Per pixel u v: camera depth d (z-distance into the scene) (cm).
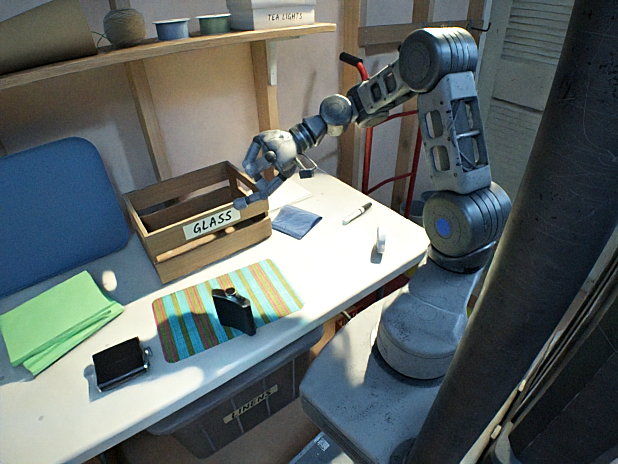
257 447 121.6
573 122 13.5
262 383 111.2
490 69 174.1
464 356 24.7
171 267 85.2
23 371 66.2
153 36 92.5
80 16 59.3
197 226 84.2
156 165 103.5
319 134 70.0
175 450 120.4
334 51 131.0
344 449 49.4
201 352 70.8
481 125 53.5
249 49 111.1
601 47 11.6
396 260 92.3
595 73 12.1
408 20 145.2
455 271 59.2
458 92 50.6
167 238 80.8
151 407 61.0
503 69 168.5
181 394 63.4
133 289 86.0
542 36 148.1
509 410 49.3
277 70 120.9
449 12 157.8
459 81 50.5
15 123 81.8
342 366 54.6
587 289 173.0
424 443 33.8
